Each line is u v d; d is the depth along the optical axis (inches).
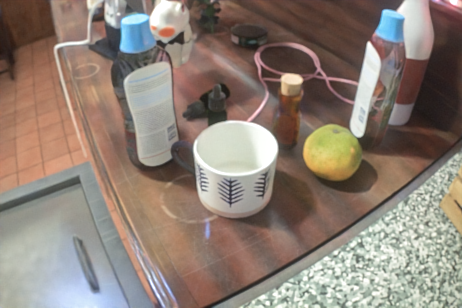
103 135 20.83
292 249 14.51
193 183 17.74
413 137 20.59
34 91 105.38
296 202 16.68
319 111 22.82
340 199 16.74
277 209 16.36
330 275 13.12
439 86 20.85
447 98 20.51
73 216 26.66
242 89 24.95
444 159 18.50
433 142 20.16
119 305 20.60
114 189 17.39
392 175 17.93
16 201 26.92
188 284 13.15
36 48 135.93
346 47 28.09
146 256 14.30
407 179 17.63
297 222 15.70
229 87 25.17
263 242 14.86
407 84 19.34
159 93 15.57
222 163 18.41
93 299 20.75
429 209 15.54
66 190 28.97
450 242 13.71
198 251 14.48
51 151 80.95
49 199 27.98
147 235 15.09
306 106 23.28
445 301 11.22
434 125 21.65
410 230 14.62
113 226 25.06
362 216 15.92
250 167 18.29
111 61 29.02
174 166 18.73
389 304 11.66
